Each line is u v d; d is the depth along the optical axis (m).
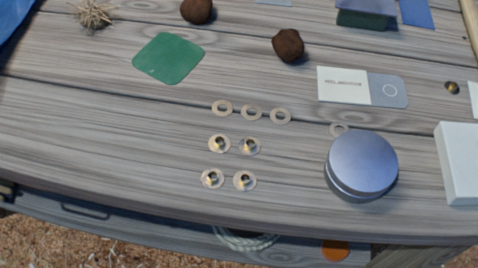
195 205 0.423
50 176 0.432
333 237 0.430
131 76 0.540
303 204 0.429
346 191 0.416
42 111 0.492
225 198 0.431
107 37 0.588
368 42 0.607
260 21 0.626
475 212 0.420
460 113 0.522
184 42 0.585
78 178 0.434
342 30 0.622
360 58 0.583
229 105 0.514
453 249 0.546
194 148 0.471
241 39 0.597
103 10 0.590
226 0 0.657
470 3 0.645
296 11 0.647
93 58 0.558
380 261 0.760
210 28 0.611
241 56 0.574
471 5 0.641
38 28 0.596
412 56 0.594
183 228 0.999
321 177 0.453
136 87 0.528
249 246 0.953
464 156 0.446
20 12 0.589
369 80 0.553
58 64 0.547
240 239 0.946
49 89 0.517
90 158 0.453
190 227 1.002
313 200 0.433
